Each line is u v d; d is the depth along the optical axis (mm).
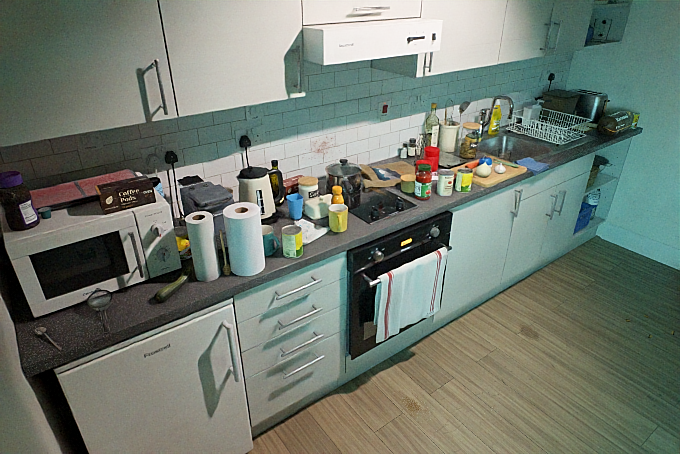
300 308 1828
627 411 2179
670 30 2882
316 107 2214
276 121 2111
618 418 2145
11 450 814
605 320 2752
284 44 1639
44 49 1230
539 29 2502
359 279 1913
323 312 1921
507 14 2297
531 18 2423
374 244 1890
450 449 2006
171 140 1854
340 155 2421
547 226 2899
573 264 3284
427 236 2087
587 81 3373
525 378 2358
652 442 2035
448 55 2158
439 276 2158
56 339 1334
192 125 1882
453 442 2036
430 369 2413
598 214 3552
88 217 1427
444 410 2186
